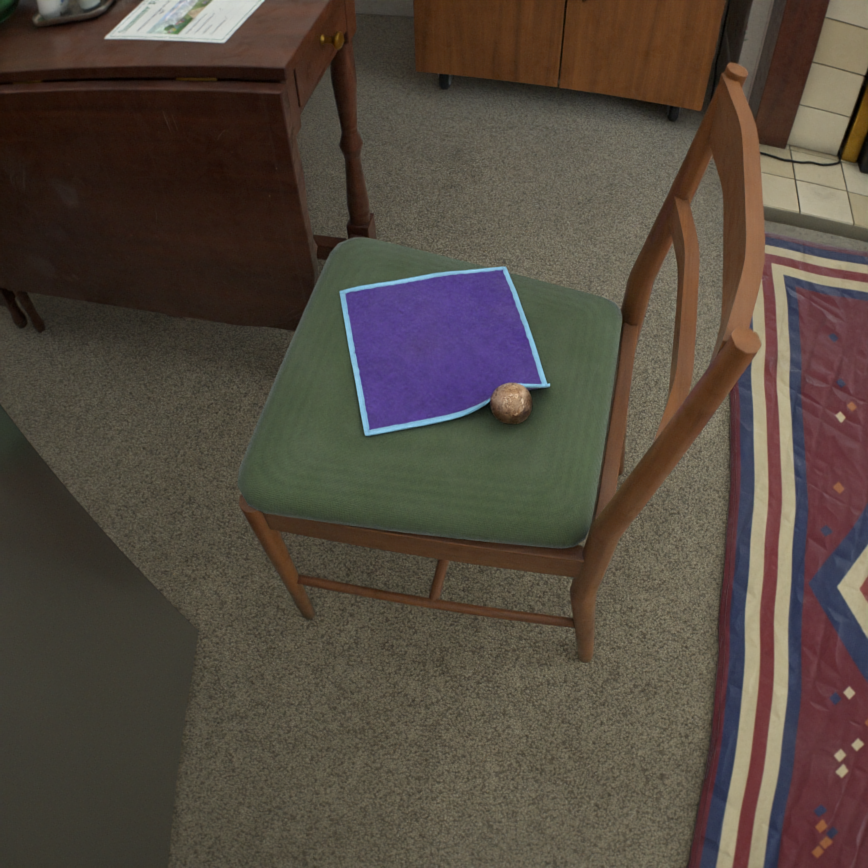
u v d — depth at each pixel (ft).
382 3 7.490
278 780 3.569
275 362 5.090
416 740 3.743
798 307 5.414
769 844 3.320
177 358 5.094
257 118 3.087
